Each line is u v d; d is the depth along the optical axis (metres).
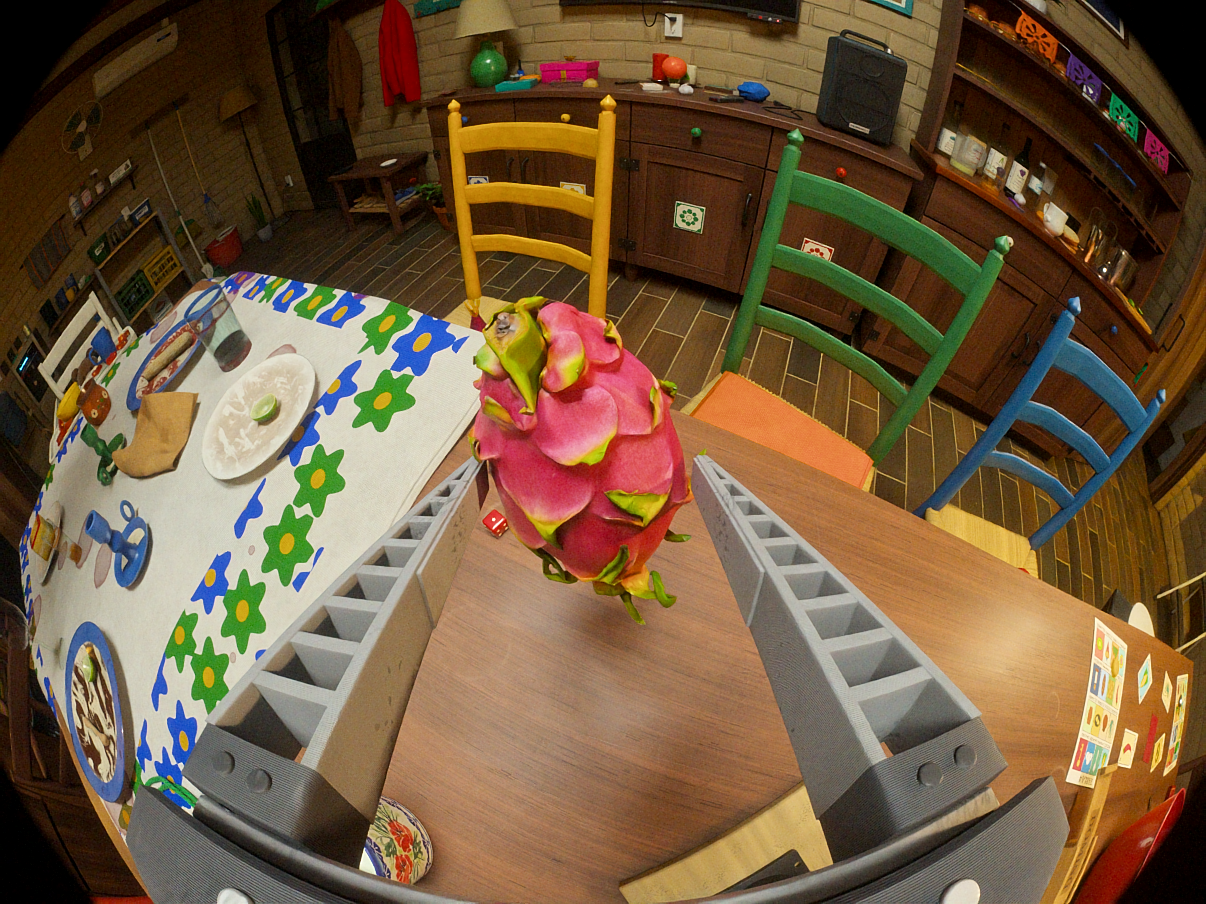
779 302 1.521
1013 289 0.908
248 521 0.353
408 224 2.280
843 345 0.694
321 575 0.327
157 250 1.733
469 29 1.042
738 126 1.043
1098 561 0.973
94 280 1.215
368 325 0.492
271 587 0.316
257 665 0.052
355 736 0.050
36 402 0.802
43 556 0.239
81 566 0.280
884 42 0.748
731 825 0.223
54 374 0.964
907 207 1.107
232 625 0.289
